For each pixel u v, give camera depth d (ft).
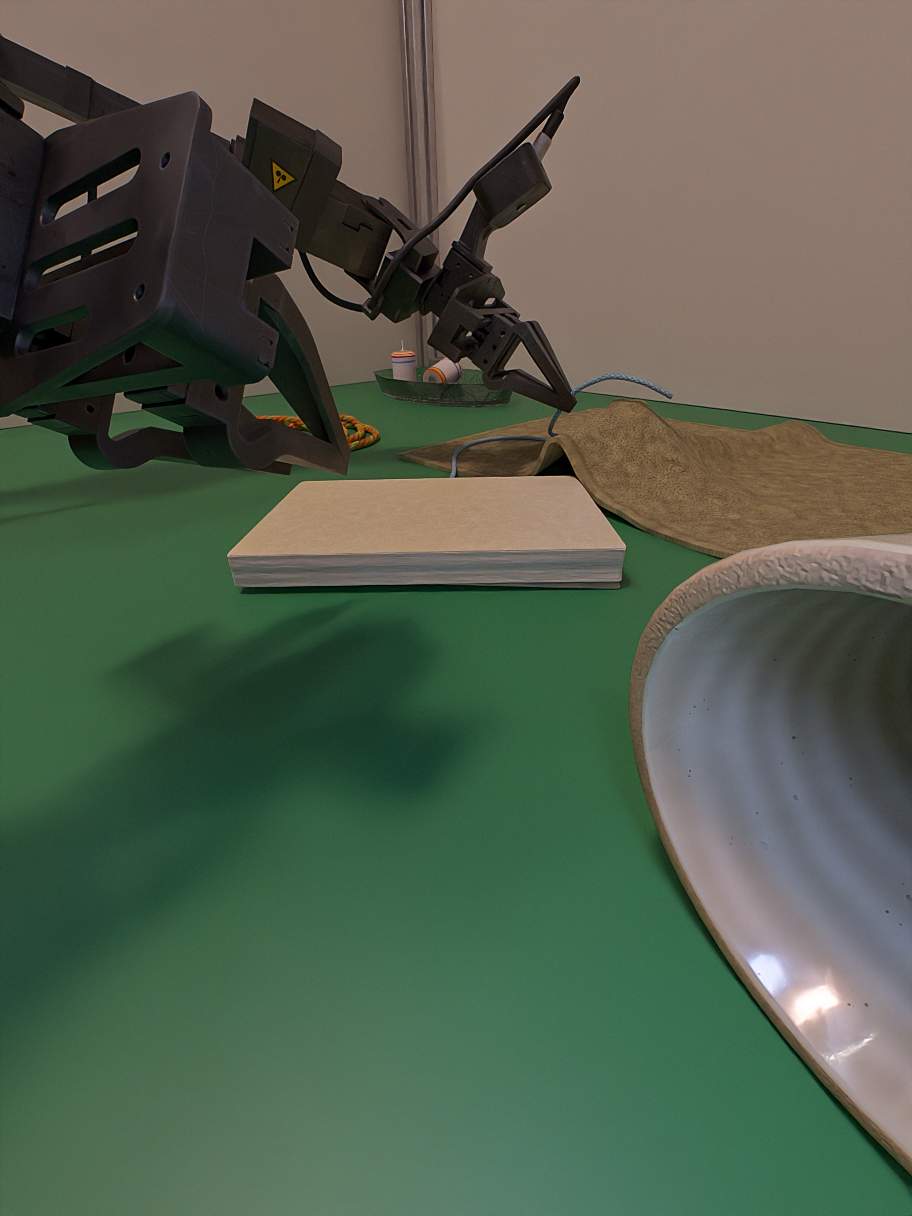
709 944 0.417
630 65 2.169
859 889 0.384
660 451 1.308
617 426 1.332
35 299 0.374
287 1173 0.310
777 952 0.374
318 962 0.414
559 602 0.896
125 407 2.734
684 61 2.021
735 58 1.899
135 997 0.394
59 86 1.039
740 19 1.849
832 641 0.376
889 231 1.747
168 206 0.298
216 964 0.414
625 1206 0.295
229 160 0.314
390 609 0.891
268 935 0.432
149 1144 0.322
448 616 0.866
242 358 0.345
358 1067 0.355
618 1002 0.384
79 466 1.794
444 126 2.998
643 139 2.230
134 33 2.230
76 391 0.448
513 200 1.198
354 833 0.515
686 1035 0.365
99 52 2.187
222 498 1.439
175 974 0.408
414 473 1.595
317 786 0.567
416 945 0.423
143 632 0.848
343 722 0.653
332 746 0.618
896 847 0.393
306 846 0.504
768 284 2.066
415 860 0.488
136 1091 0.345
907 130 1.633
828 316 1.954
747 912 0.391
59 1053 0.364
